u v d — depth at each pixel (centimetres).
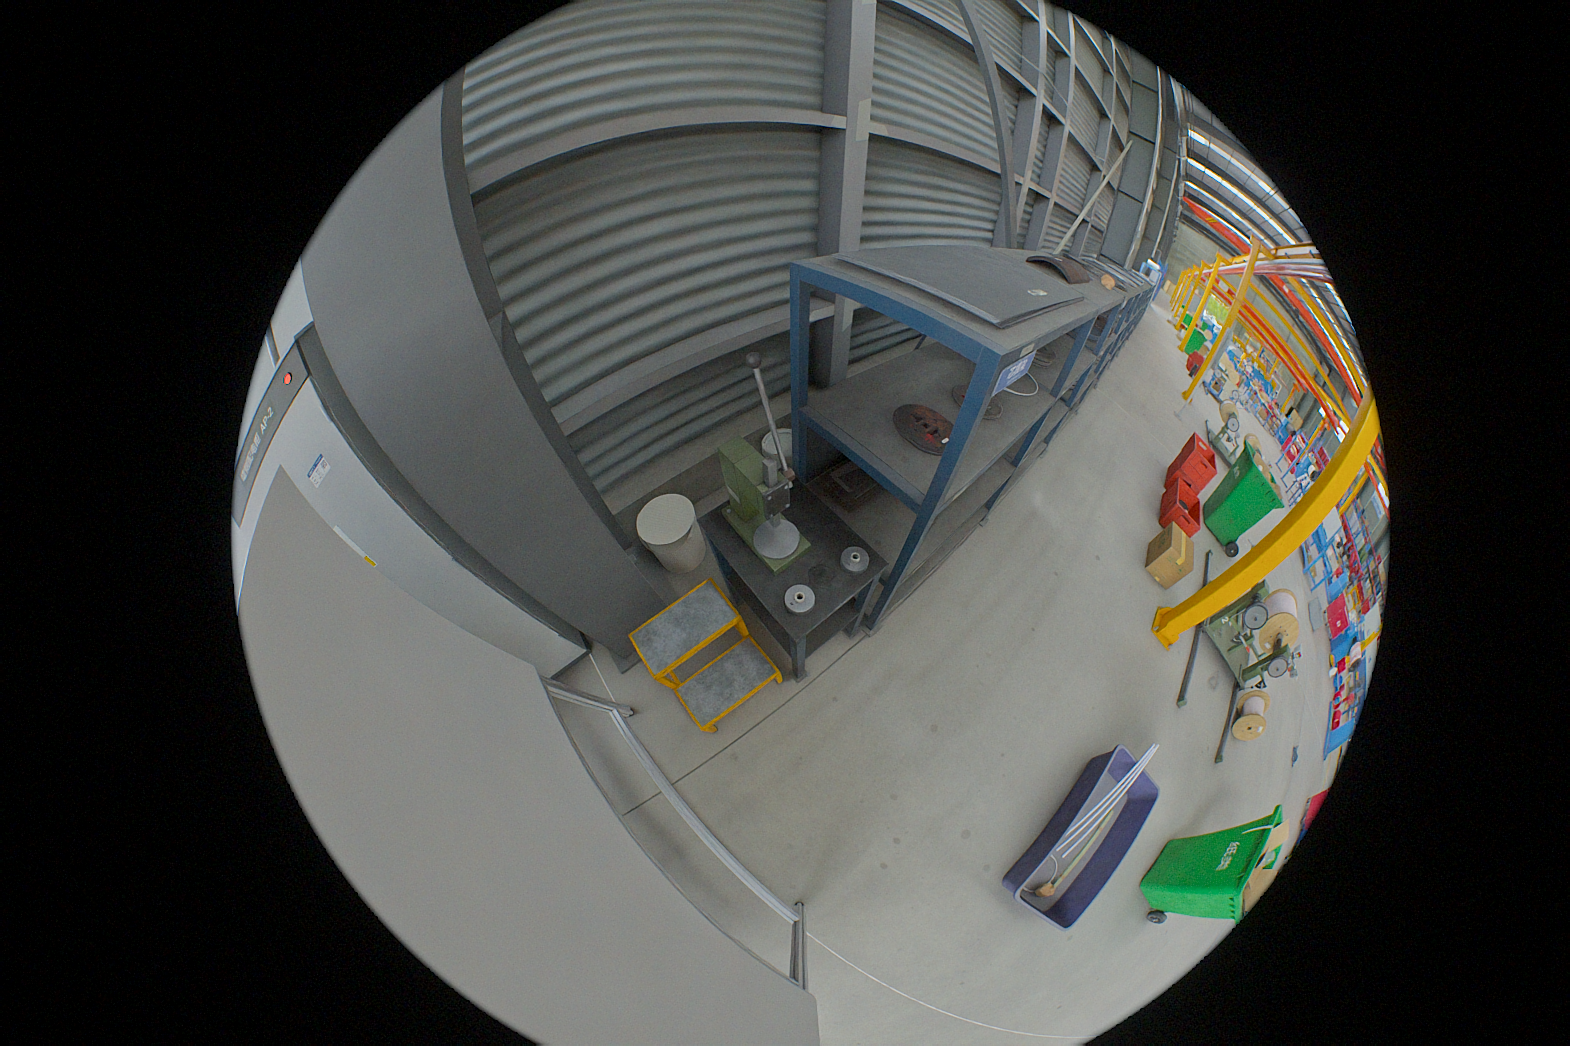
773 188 117.7
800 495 132.4
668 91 53.3
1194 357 471.5
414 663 34.5
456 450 52.9
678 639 129.3
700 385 184.1
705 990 24.6
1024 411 124.0
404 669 30.7
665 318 139.3
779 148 100.8
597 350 127.2
